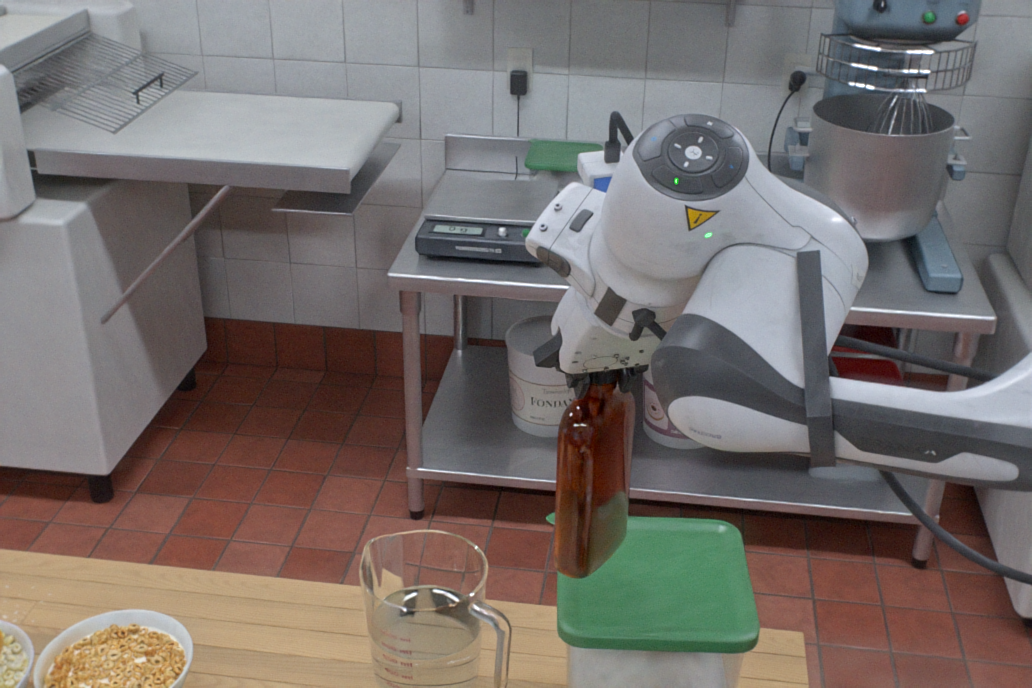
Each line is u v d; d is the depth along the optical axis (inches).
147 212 124.52
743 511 124.28
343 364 147.69
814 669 104.09
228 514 122.51
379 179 135.67
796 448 29.56
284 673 52.86
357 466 130.40
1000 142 124.19
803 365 28.64
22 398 117.39
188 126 115.28
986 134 124.01
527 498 125.67
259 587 57.91
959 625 109.34
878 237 106.58
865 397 28.04
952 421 27.18
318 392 144.07
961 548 33.59
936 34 98.44
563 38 125.47
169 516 122.06
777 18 121.54
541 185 119.18
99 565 59.19
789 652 54.48
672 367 29.57
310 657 53.83
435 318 142.92
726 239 30.70
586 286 34.62
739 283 29.90
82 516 121.80
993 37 119.52
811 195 31.25
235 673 52.81
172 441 134.35
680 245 30.46
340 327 145.40
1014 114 122.69
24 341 114.24
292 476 128.56
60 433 118.74
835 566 116.54
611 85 127.06
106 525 120.56
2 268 110.80
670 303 33.42
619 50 125.23
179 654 51.06
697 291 30.89
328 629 55.38
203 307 146.67
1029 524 104.84
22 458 120.88
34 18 123.29
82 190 114.25
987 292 124.44
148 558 116.08
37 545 117.59
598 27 124.44
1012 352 113.94
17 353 114.99
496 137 129.85
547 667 53.42
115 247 117.94
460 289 107.93
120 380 121.34
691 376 29.12
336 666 53.28
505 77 128.23
